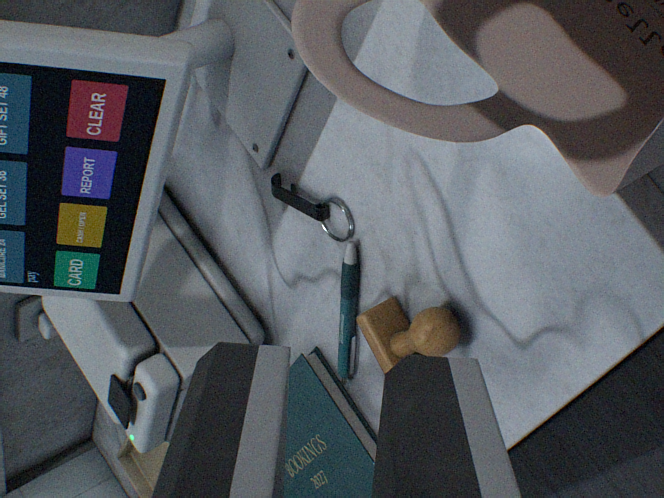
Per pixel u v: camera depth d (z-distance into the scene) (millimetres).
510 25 402
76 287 656
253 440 73
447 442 75
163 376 754
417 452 74
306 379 753
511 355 566
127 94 488
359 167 614
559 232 494
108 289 665
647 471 1167
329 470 788
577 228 482
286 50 614
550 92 383
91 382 869
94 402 1379
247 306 817
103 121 503
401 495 70
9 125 497
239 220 777
